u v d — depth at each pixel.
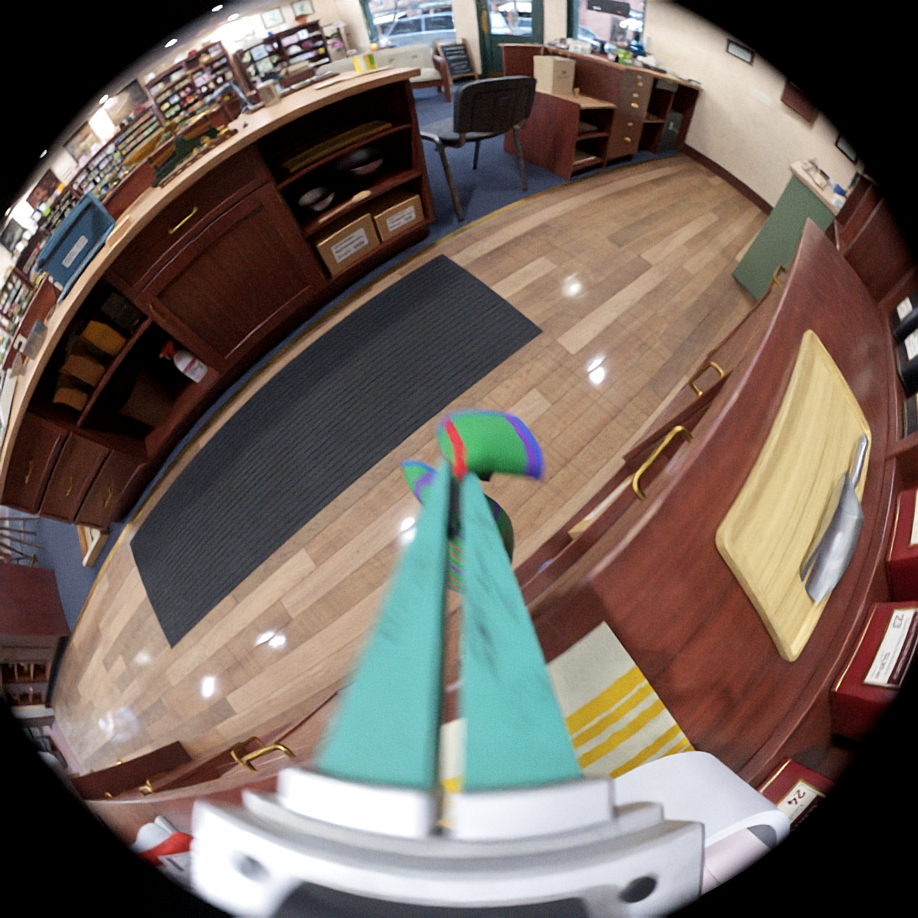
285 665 1.010
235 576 1.108
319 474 1.179
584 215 1.433
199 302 0.887
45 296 0.467
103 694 0.945
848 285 0.236
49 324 0.467
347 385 1.260
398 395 1.227
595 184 1.524
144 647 1.046
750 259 1.085
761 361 0.217
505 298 1.307
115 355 0.765
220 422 1.296
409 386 1.232
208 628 1.063
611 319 1.243
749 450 0.200
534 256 1.362
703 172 1.627
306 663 1.010
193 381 1.237
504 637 0.068
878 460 0.164
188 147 0.514
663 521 0.197
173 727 0.915
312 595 1.075
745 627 0.165
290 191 1.151
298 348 1.344
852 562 0.149
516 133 1.170
